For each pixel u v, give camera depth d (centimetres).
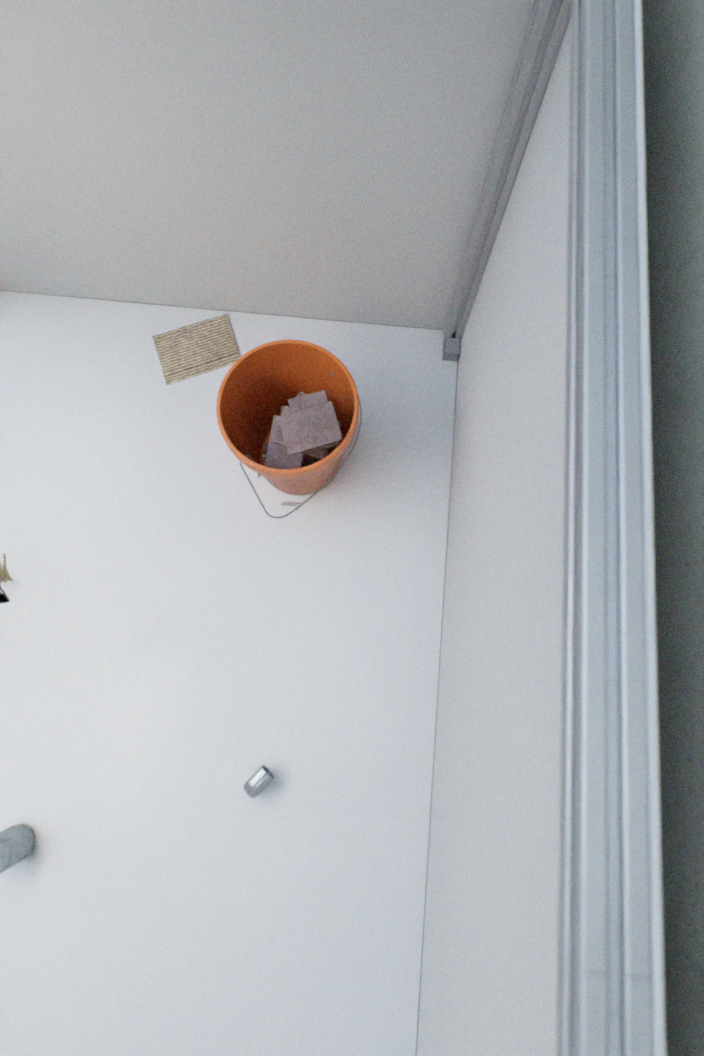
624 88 46.4
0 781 116.5
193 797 115.8
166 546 127.5
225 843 113.9
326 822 114.8
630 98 46.2
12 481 130.8
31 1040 106.4
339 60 79.2
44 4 76.0
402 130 88.6
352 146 92.3
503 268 93.5
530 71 74.1
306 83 82.9
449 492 130.3
